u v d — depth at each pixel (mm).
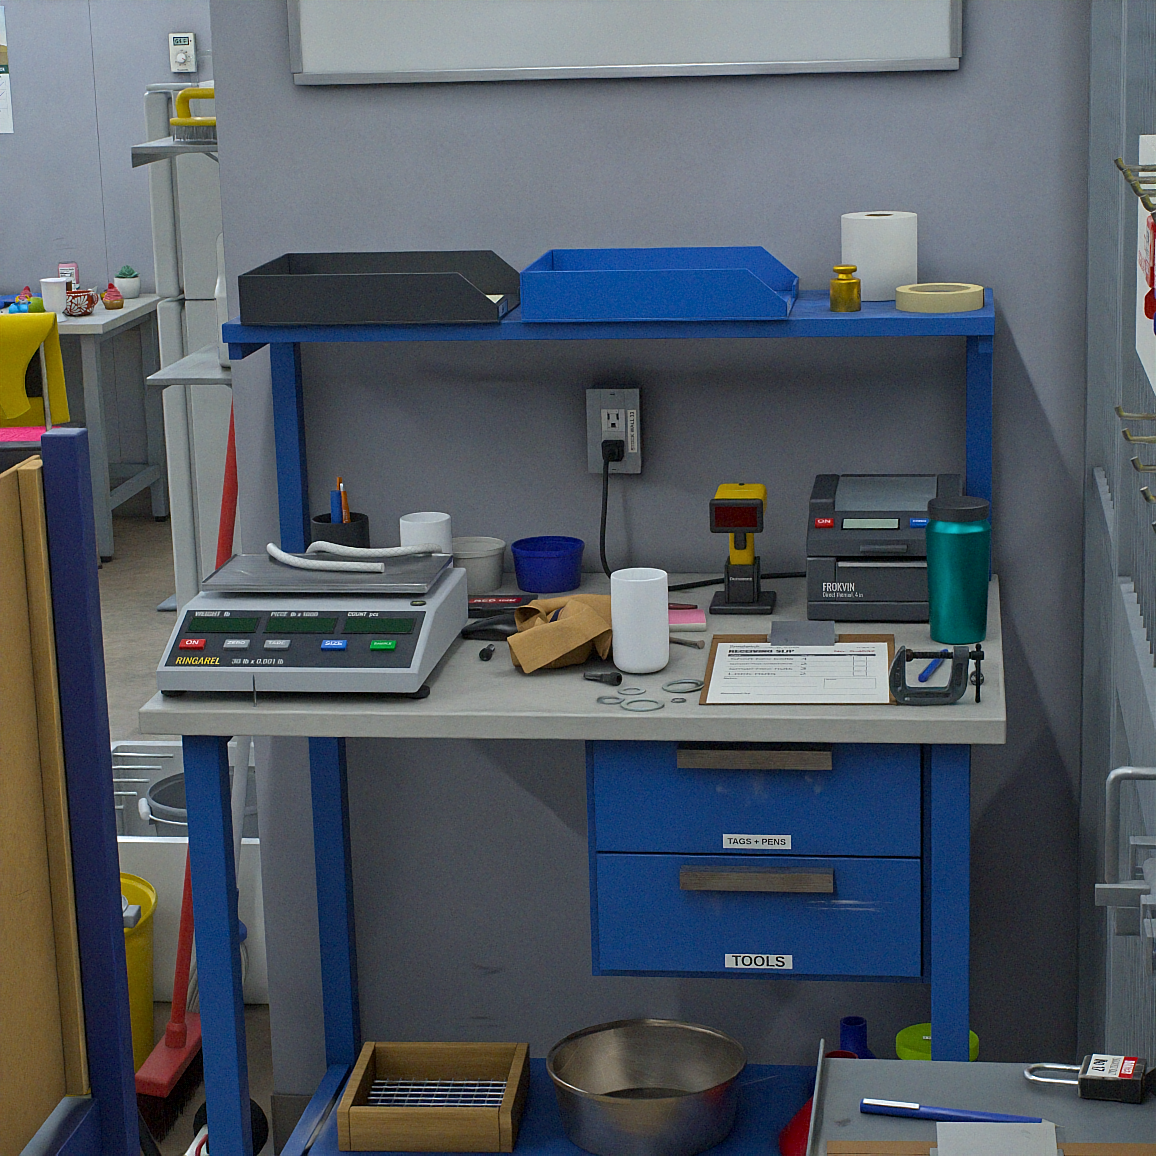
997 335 3680
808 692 3166
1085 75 3584
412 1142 3672
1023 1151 1818
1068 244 3638
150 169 5673
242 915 4669
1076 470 3708
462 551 3793
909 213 3571
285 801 3982
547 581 3701
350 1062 3973
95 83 8560
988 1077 1972
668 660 3341
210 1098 3341
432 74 3679
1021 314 3669
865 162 3650
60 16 8526
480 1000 4013
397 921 4002
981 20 3586
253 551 3899
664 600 3265
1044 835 3835
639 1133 3607
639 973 3250
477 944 3993
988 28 3587
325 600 3329
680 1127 3611
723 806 3167
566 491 3814
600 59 3647
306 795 3976
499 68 3667
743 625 3501
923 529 3477
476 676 3295
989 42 3591
